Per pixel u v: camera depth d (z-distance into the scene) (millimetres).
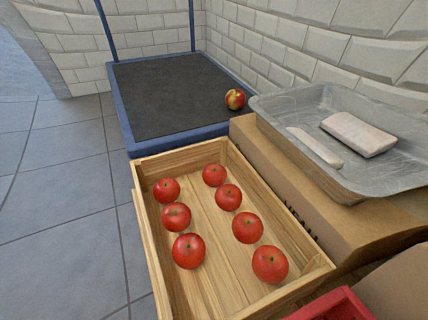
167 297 319
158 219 524
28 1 1053
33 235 664
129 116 774
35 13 1071
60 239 650
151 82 983
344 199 354
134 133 700
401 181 325
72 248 630
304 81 760
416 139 448
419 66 501
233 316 303
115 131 1046
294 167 438
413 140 451
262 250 418
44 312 537
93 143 979
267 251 416
